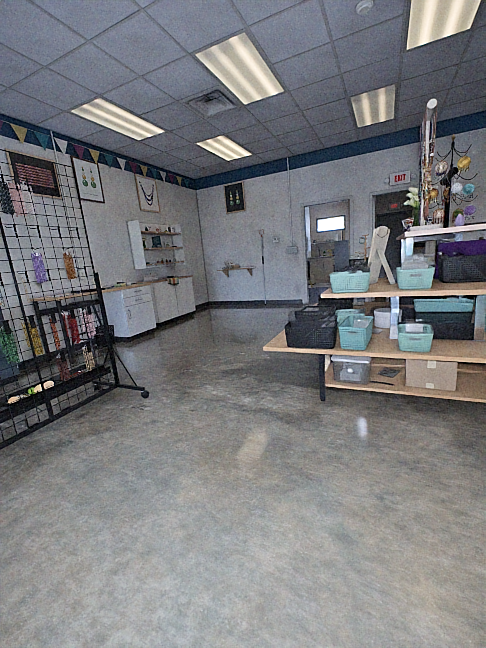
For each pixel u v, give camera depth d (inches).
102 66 112.61
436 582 39.80
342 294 71.04
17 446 80.93
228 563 44.76
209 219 281.25
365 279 69.02
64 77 116.79
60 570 46.01
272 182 248.54
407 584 39.87
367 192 221.14
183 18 93.95
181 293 238.88
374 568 42.22
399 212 373.04
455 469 58.92
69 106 137.68
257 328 188.23
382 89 148.39
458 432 70.03
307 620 36.97
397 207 370.00
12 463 73.70
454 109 178.58
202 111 153.85
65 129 159.02
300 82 135.24
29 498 61.55
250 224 265.36
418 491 54.53
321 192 234.45
